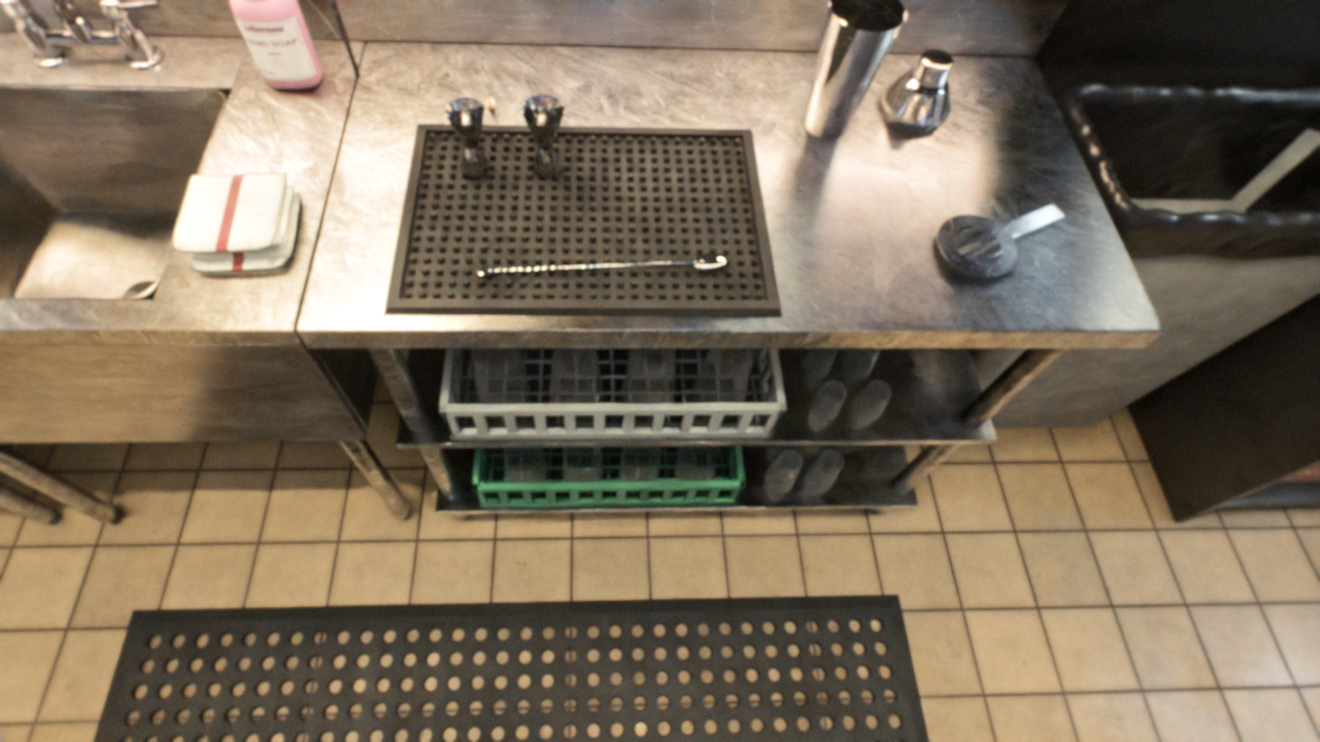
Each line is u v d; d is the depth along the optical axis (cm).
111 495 148.6
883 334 83.4
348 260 83.8
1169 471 159.5
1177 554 154.5
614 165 93.4
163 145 104.9
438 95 98.5
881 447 148.0
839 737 132.2
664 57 105.1
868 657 139.5
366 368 104.4
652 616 141.1
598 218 88.8
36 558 141.6
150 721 127.7
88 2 97.1
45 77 96.3
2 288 105.0
